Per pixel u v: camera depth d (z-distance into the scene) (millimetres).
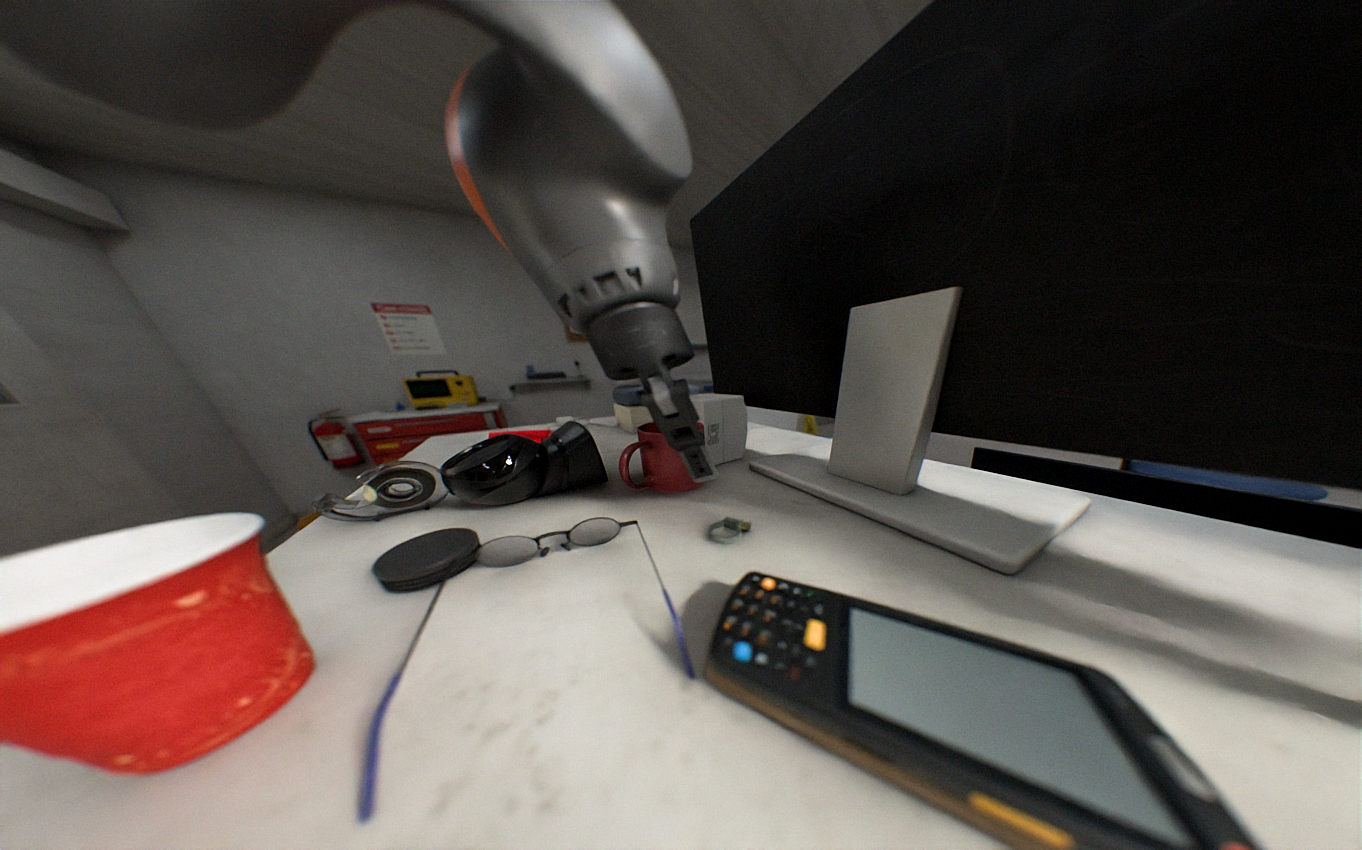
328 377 1903
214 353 1667
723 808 97
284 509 1983
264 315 1705
